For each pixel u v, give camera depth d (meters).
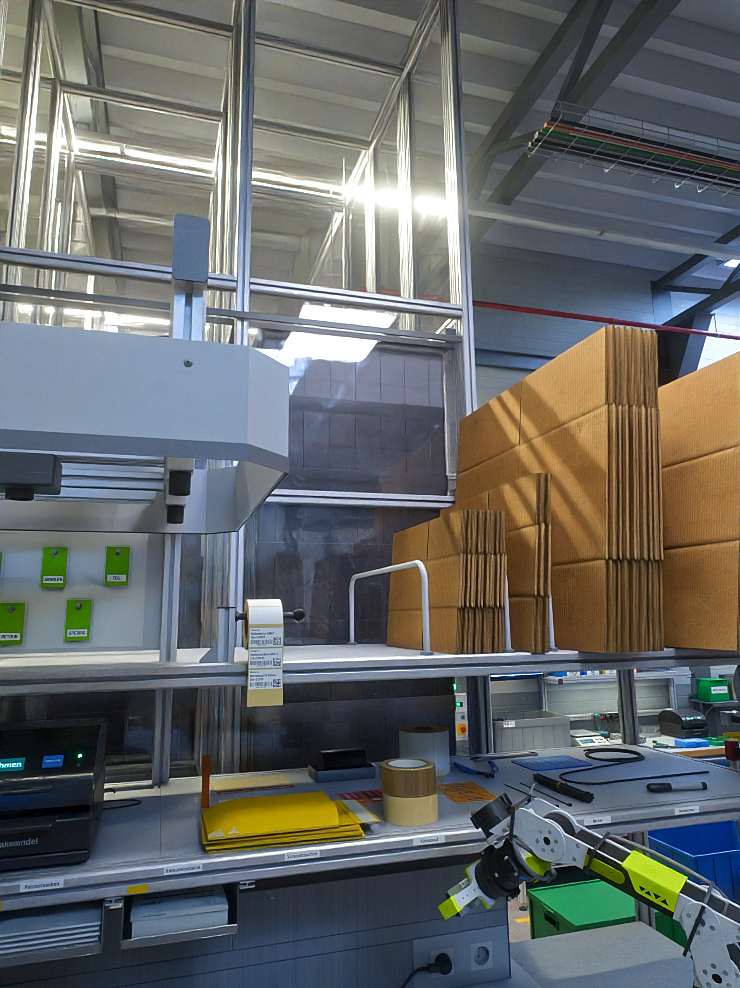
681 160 2.302
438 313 2.224
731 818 1.394
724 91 4.214
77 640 1.186
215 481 1.257
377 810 1.364
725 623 1.314
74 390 0.636
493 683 5.288
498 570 1.354
